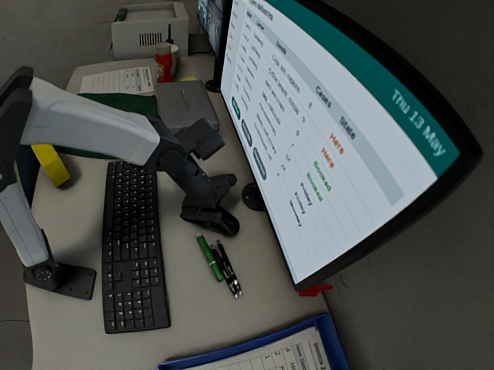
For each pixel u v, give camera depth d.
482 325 0.164
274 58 0.329
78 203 0.549
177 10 1.012
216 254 0.527
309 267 0.316
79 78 0.857
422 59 0.226
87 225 0.522
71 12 1.045
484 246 0.167
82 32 1.210
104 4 1.114
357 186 0.214
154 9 1.099
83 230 0.512
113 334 0.399
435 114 0.127
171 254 0.521
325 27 0.214
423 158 0.143
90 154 0.634
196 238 0.545
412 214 0.159
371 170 0.195
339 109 0.222
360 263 0.400
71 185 0.574
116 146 0.290
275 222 0.409
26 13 0.890
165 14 1.059
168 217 0.573
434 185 0.137
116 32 0.883
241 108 0.498
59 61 1.299
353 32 0.182
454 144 0.116
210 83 0.928
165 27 0.940
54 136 0.218
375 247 0.208
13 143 0.167
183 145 0.401
